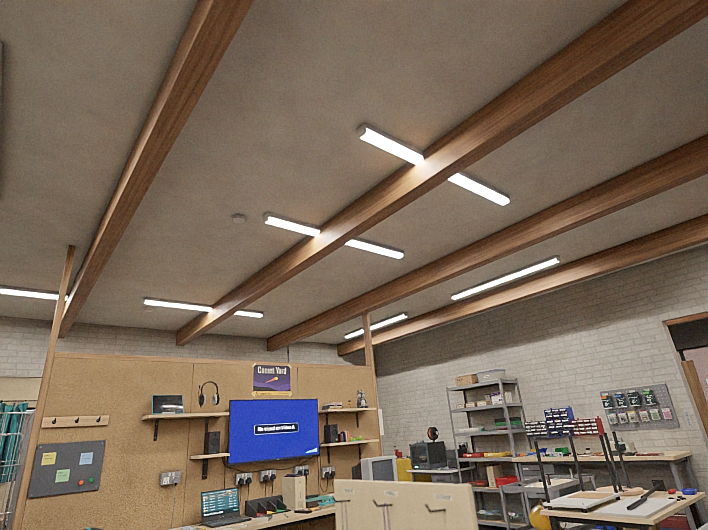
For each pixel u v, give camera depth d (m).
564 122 2.548
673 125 2.656
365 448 4.669
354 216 3.167
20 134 2.291
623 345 5.098
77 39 1.798
